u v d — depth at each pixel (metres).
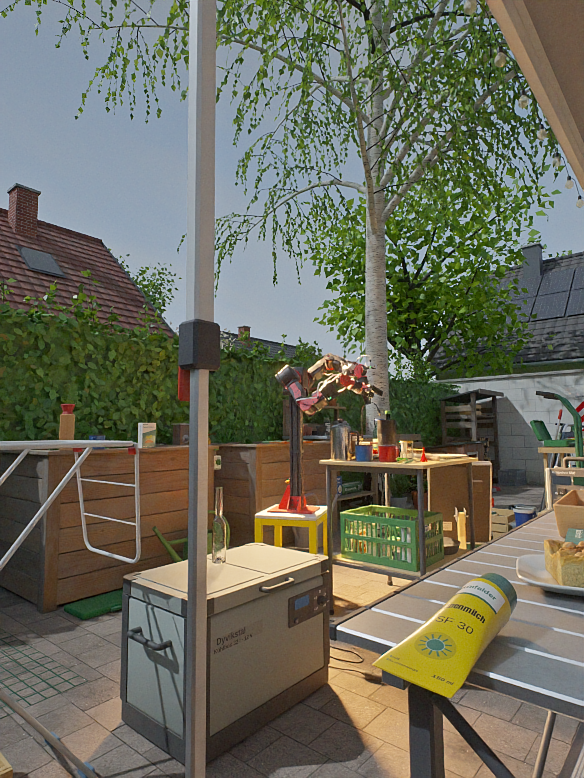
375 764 1.301
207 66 0.551
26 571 2.580
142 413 3.849
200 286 0.521
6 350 3.138
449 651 0.358
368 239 5.662
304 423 5.179
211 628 1.336
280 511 2.509
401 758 1.325
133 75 6.438
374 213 5.469
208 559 1.754
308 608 1.646
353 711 1.549
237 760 1.321
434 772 0.431
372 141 5.692
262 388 4.976
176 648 1.345
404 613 0.469
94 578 2.623
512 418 8.333
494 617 0.392
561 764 1.297
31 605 2.526
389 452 2.242
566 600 0.502
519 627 0.434
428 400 7.966
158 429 3.996
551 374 7.960
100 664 1.875
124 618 1.514
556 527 0.881
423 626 0.392
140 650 1.453
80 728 1.470
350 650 1.980
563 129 2.176
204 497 0.511
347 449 2.409
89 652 1.979
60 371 3.417
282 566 1.646
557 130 2.174
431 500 3.280
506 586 0.426
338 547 3.747
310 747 1.374
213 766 1.298
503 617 0.402
